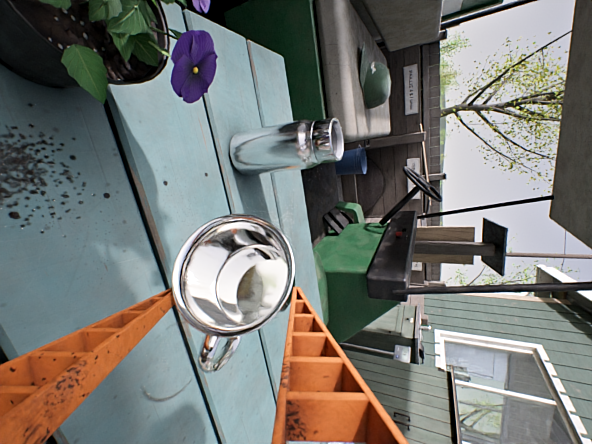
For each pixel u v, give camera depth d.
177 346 0.358
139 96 0.315
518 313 3.592
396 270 1.214
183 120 0.371
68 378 0.083
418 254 2.347
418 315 3.149
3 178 0.213
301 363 0.091
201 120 0.400
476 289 1.016
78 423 0.257
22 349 0.223
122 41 0.187
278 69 0.606
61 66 0.192
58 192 0.245
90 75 0.175
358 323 1.472
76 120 0.258
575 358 2.828
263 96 0.550
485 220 2.149
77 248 0.258
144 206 0.323
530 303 3.745
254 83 0.531
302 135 0.391
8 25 0.170
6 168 0.215
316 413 0.076
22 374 0.090
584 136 1.350
